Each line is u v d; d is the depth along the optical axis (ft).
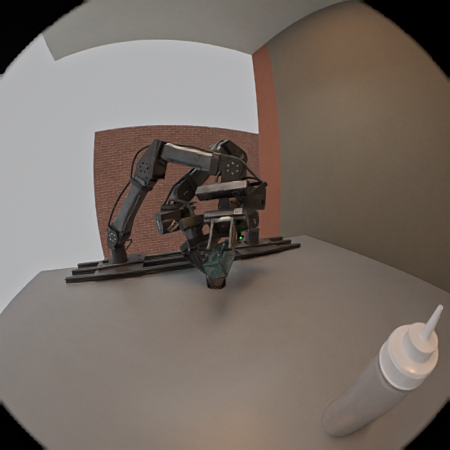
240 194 1.300
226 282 1.693
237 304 1.342
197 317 1.192
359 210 2.522
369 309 1.029
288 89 3.187
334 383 0.547
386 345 0.264
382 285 1.300
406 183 1.543
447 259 0.924
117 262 1.815
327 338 0.875
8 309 0.664
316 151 3.134
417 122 0.925
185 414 0.479
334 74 1.899
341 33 0.953
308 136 3.204
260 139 4.802
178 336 0.997
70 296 1.250
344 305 1.160
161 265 1.934
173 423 0.421
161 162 1.634
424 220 1.339
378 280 1.407
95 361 0.667
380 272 1.561
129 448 0.222
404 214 1.688
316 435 0.293
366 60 1.052
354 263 1.899
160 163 1.588
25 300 0.936
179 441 0.330
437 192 1.016
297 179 3.849
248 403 0.544
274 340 0.943
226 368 0.763
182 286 1.622
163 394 0.575
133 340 0.912
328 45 1.493
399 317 0.808
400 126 1.276
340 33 0.973
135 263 1.913
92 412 0.336
